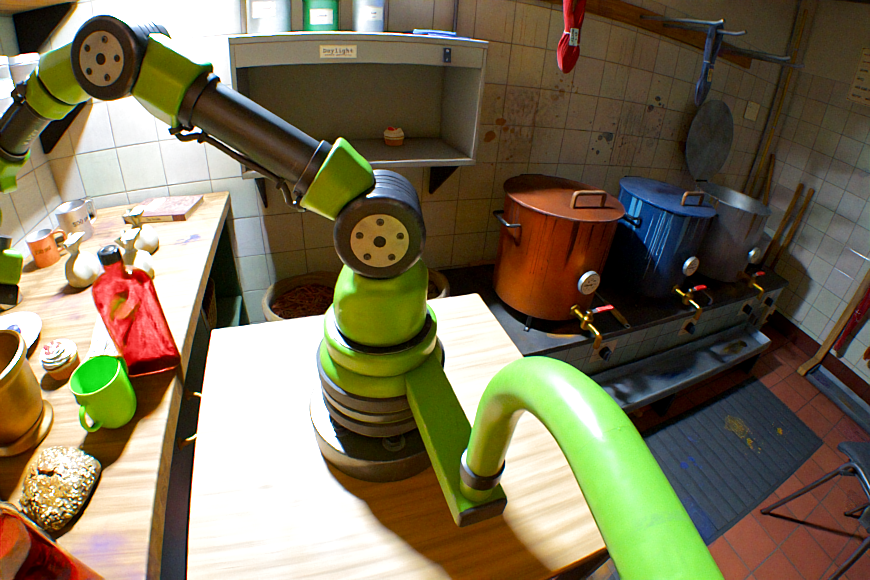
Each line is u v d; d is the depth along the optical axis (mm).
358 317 344
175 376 541
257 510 373
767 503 1180
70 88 217
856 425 1467
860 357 1628
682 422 1552
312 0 851
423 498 407
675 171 1826
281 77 1067
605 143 1594
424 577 332
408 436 425
